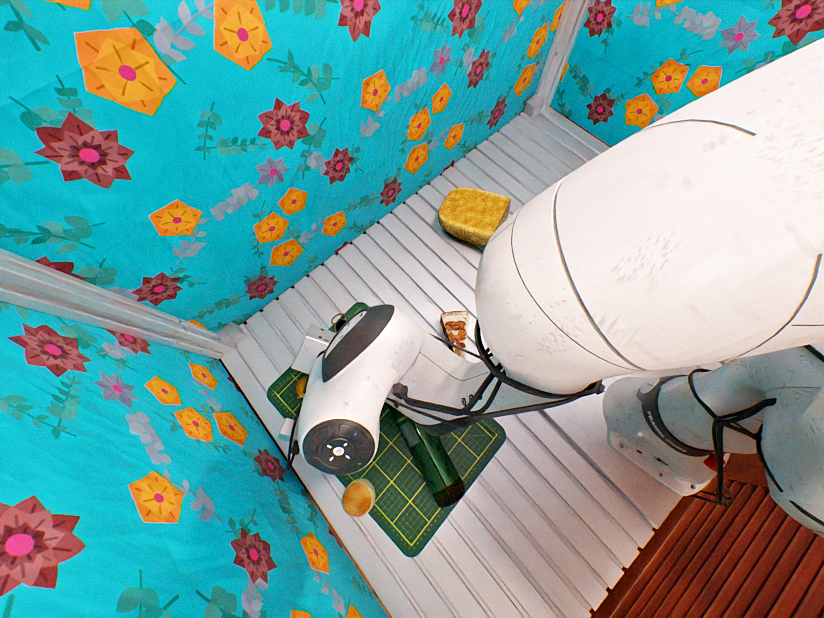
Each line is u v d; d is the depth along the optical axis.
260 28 0.375
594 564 0.577
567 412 0.647
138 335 0.523
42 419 0.305
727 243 0.098
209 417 0.534
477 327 0.231
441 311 0.761
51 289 0.386
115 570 0.267
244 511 0.444
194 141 0.412
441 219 0.757
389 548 0.595
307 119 0.496
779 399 0.338
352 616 0.480
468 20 0.573
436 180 0.877
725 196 0.097
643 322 0.122
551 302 0.142
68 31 0.284
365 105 0.551
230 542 0.386
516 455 0.641
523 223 0.160
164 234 0.473
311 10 0.397
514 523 0.603
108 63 0.314
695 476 0.544
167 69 0.345
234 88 0.400
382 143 0.645
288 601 0.397
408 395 0.339
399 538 0.598
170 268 0.520
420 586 0.575
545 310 0.146
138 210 0.425
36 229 0.368
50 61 0.289
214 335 0.695
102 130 0.345
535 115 0.944
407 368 0.330
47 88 0.299
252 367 0.731
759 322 0.104
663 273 0.110
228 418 0.582
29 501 0.252
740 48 0.596
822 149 0.084
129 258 0.463
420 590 0.573
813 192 0.085
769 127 0.092
